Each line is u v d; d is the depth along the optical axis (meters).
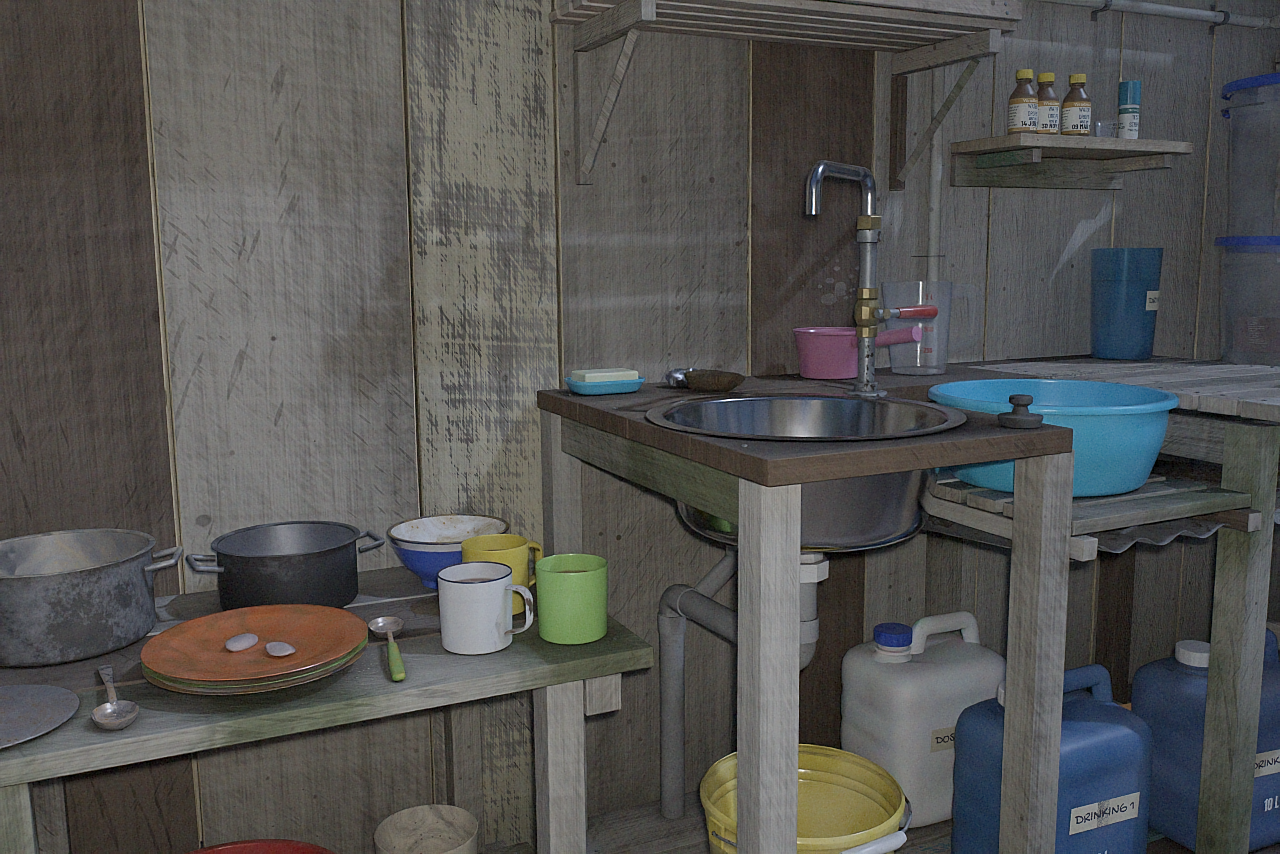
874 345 1.585
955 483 1.560
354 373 1.600
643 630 1.866
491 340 1.683
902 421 1.498
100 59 1.410
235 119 1.487
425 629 1.365
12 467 1.426
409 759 1.712
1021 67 2.060
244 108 1.490
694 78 1.776
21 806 1.032
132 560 1.308
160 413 1.494
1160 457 2.360
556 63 1.675
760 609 1.152
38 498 1.443
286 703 1.142
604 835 1.775
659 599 1.871
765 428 1.580
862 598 2.057
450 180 1.624
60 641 1.247
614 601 1.835
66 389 1.441
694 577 1.896
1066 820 1.500
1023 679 1.357
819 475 1.136
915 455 1.187
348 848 1.688
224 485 1.542
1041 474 1.305
